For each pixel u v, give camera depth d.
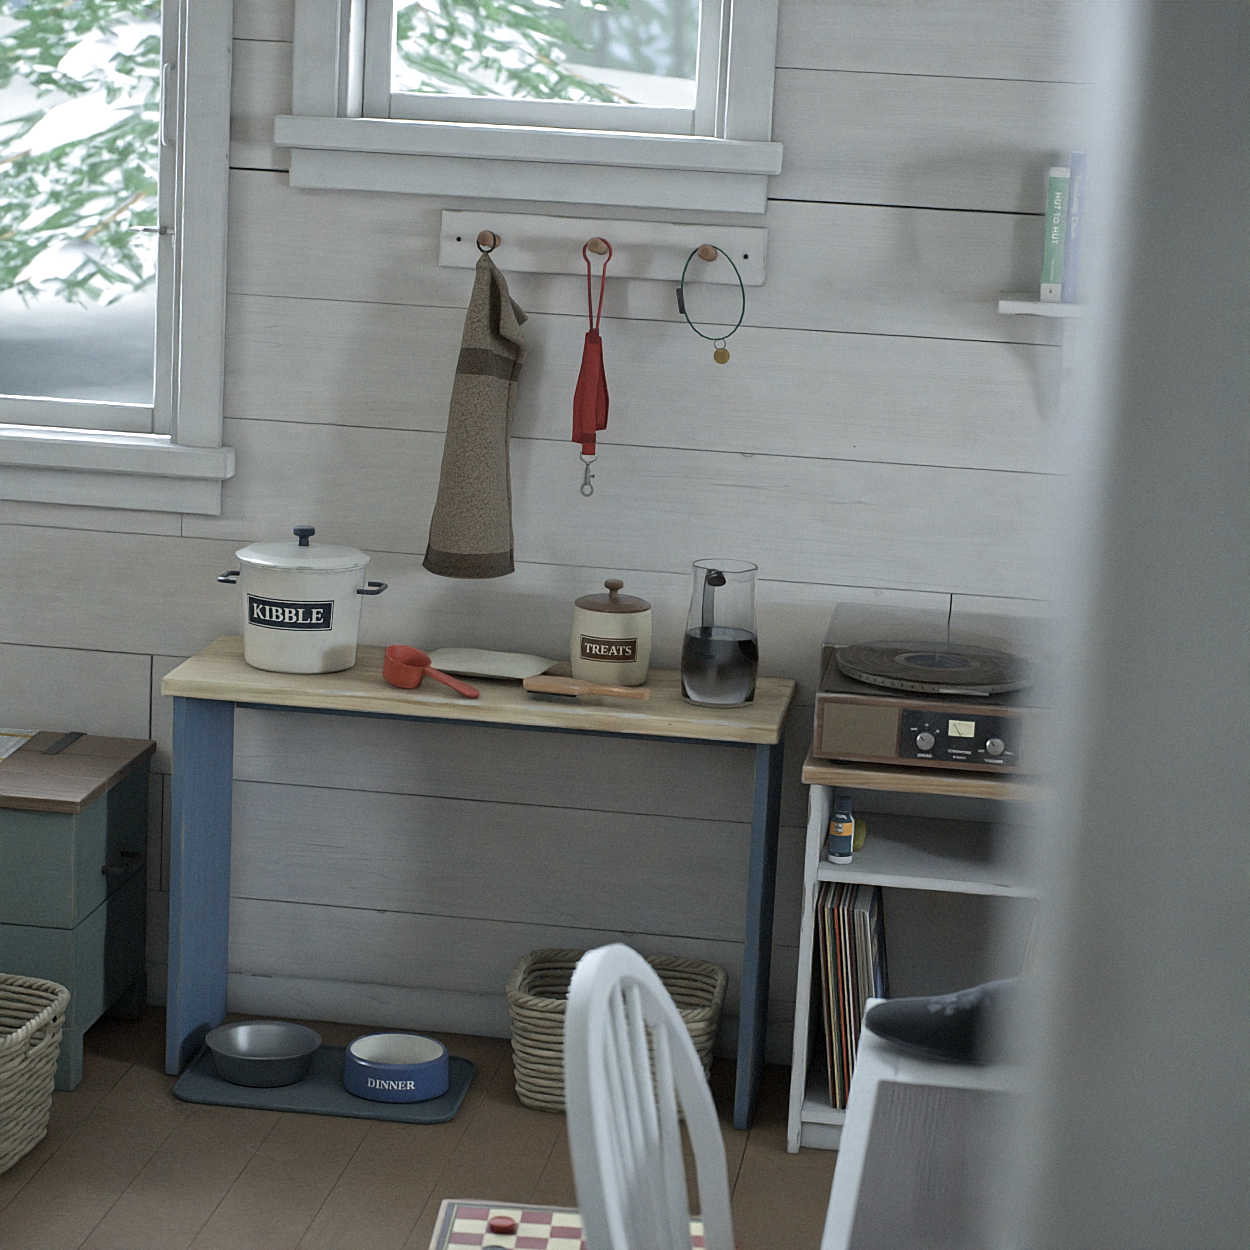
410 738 4.894
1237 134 0.241
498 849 4.908
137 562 4.902
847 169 4.629
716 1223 2.686
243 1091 4.649
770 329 4.691
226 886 4.925
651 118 4.751
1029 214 4.624
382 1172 4.364
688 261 4.612
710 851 4.860
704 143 4.600
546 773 4.874
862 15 4.583
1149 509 0.248
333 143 4.677
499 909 4.927
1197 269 0.243
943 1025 2.686
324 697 4.538
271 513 4.856
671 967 4.814
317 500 4.841
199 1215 4.175
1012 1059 0.318
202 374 4.809
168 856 4.988
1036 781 0.300
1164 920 0.254
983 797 4.355
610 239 4.678
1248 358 0.244
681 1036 2.635
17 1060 4.231
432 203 4.726
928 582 4.732
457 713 4.515
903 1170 2.423
